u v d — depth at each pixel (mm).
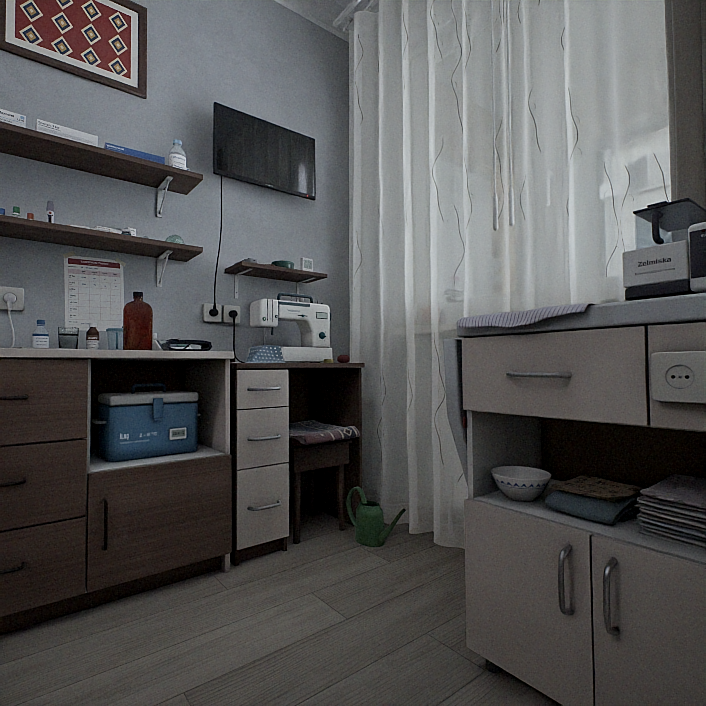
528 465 1246
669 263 784
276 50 2343
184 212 2021
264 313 1953
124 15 1880
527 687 1015
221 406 1637
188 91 2048
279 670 1078
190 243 2034
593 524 902
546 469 1278
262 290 2252
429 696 990
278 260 2314
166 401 1575
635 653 790
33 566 1232
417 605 1366
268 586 1492
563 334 900
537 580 937
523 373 925
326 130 2531
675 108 1087
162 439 1561
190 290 2028
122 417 1481
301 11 2435
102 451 1540
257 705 967
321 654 1137
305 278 2278
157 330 1934
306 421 2190
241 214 2193
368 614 1319
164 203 1968
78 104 1774
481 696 989
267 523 1712
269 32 2320
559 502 978
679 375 726
